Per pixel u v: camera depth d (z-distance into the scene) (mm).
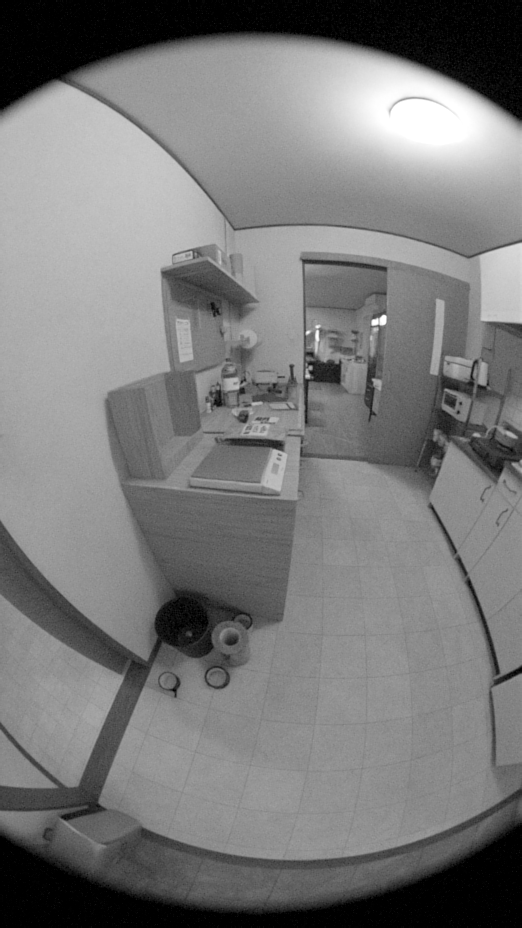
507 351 946
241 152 409
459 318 1315
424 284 1265
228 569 847
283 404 1360
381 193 614
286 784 339
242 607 1020
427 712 478
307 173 574
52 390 415
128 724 531
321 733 534
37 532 397
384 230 1096
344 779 318
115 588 670
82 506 551
